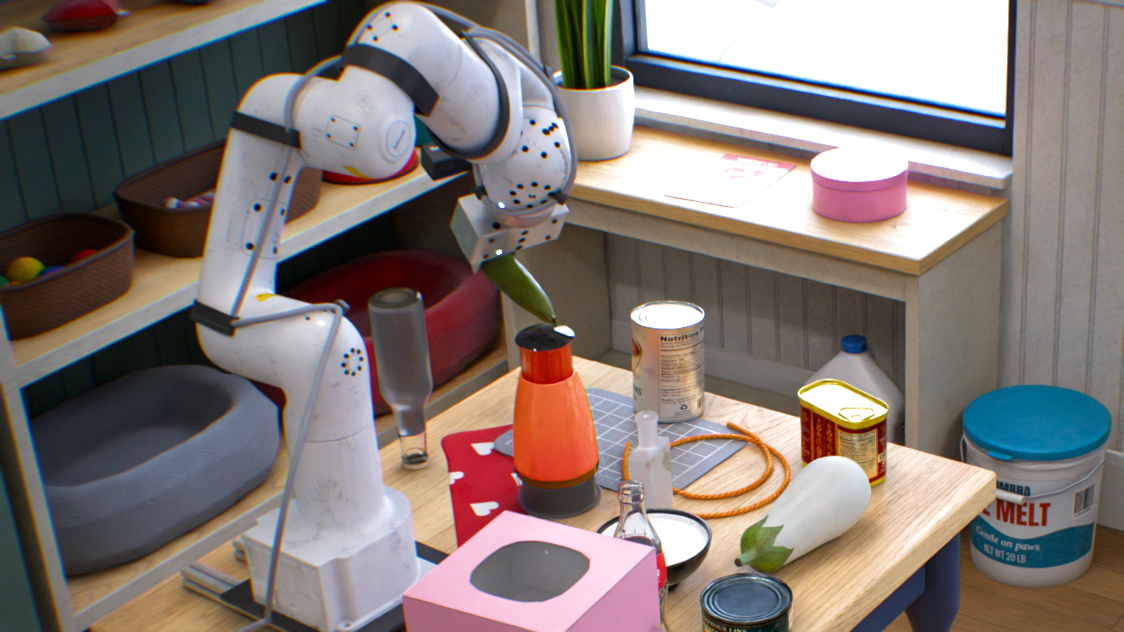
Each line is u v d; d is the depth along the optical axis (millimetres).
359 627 1852
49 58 2964
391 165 1766
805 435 2126
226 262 1812
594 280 3934
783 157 3582
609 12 3489
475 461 2179
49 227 3241
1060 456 3264
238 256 1817
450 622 1655
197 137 3659
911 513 2061
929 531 2032
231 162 1800
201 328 1818
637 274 3937
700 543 1935
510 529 1754
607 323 4008
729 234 3386
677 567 1894
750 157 3577
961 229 3276
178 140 3623
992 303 3462
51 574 3114
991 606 3365
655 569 1731
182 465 3335
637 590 1709
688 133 3712
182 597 1956
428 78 1781
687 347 2202
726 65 3731
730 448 2185
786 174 3509
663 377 2210
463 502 2102
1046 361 3503
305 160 1786
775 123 3613
